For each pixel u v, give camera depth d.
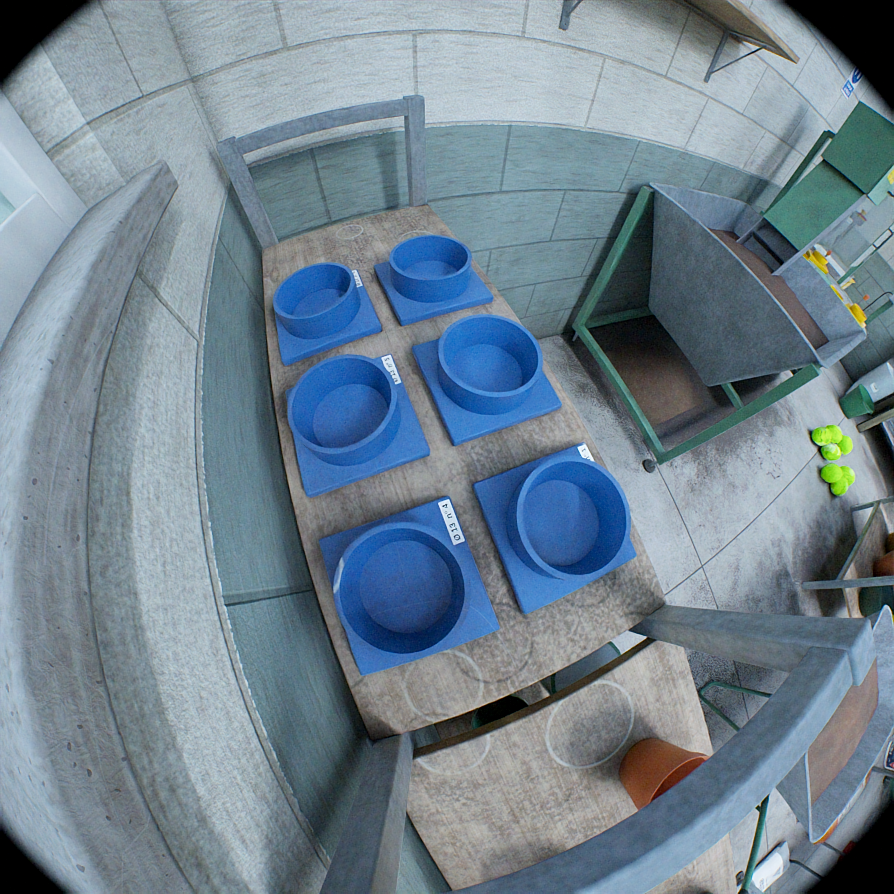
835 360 0.451
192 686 0.117
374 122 0.456
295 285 0.426
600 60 0.364
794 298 0.718
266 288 0.487
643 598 0.309
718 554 1.149
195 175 0.271
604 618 0.303
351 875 0.087
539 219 0.841
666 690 0.266
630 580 0.317
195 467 0.203
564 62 0.375
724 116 0.466
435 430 0.384
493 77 0.406
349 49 0.297
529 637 0.299
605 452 1.334
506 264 1.001
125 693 0.078
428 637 0.268
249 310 0.428
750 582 1.086
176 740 0.088
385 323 0.446
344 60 0.315
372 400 0.382
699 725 0.242
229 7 0.154
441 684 0.283
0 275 0.066
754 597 1.057
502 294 1.149
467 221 0.788
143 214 0.130
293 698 0.201
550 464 0.305
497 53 0.353
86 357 0.086
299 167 0.494
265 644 0.204
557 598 0.300
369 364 0.352
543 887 0.062
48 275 0.093
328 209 0.619
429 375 0.394
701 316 0.837
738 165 0.653
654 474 1.295
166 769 0.073
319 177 0.534
